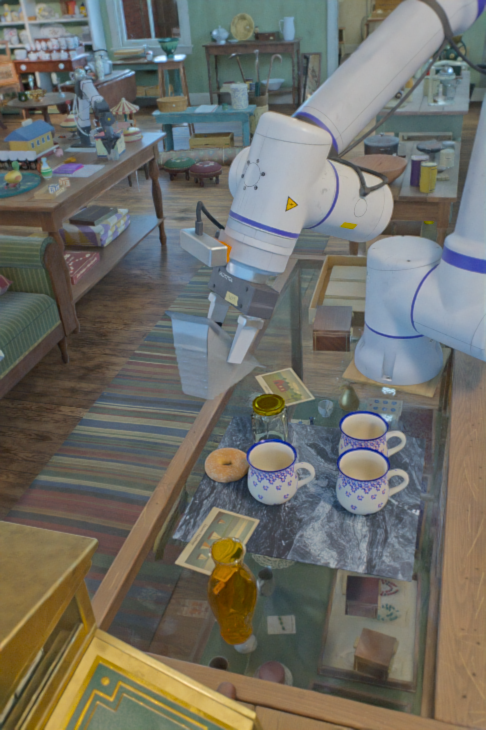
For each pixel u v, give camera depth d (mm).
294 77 8274
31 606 421
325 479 1251
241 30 8481
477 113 7601
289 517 1175
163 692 516
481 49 7868
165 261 4566
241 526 1163
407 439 1334
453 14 1117
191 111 6567
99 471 2734
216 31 8352
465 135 6824
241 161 1061
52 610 438
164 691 517
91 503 2576
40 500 2610
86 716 483
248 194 866
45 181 3684
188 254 4644
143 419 3019
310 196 875
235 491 1240
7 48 8926
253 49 8243
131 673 518
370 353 1499
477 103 8037
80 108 4067
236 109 6500
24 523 2509
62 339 3407
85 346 3637
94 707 490
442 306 1302
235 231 885
